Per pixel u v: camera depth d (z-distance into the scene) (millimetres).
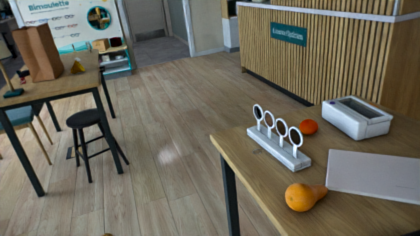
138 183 2075
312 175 790
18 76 2241
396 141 880
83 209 1902
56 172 2339
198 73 4206
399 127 946
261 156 898
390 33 1722
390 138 898
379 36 1800
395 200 675
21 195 2123
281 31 2797
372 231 609
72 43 4370
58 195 2067
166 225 1688
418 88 1981
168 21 7001
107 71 4491
